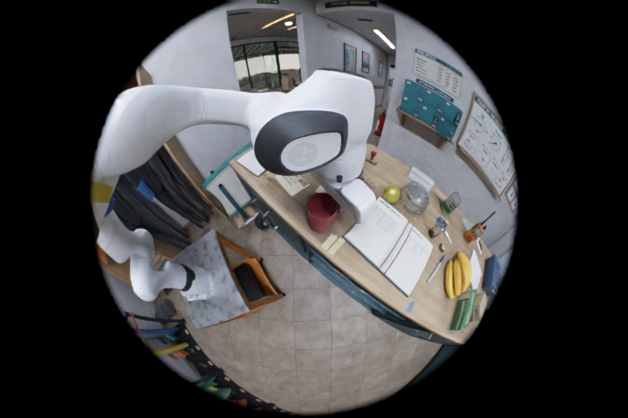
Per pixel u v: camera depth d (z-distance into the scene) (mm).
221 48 471
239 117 175
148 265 166
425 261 293
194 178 857
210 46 367
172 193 755
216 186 983
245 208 1292
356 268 334
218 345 609
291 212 450
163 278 207
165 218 915
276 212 470
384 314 585
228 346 632
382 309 611
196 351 427
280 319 887
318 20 573
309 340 750
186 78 486
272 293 863
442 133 733
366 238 368
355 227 391
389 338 618
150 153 74
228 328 777
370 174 527
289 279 1111
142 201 581
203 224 1478
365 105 118
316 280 1093
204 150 1170
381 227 381
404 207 427
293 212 450
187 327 640
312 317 892
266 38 1731
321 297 998
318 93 107
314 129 114
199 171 1255
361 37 1104
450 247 297
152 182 484
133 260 118
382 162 570
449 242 310
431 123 808
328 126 118
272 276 1131
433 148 1104
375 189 482
